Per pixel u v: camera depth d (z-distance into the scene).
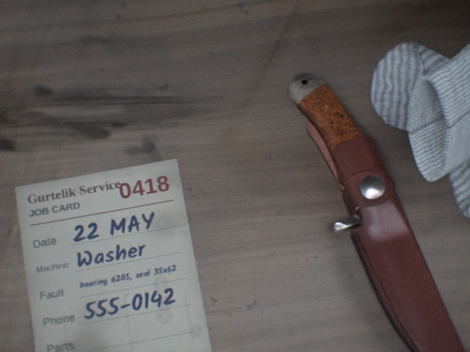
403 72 0.745
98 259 0.703
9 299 0.695
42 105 0.744
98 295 0.695
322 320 0.688
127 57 0.756
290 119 0.738
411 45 0.736
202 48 0.758
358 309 0.691
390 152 0.729
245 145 0.732
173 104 0.743
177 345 0.682
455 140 0.553
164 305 0.692
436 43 0.758
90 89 0.748
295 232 0.709
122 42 0.761
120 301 0.693
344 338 0.684
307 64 0.753
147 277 0.699
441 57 0.733
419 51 0.730
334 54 0.756
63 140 0.734
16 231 0.711
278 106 0.742
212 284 0.697
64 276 0.699
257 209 0.715
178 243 0.706
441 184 0.720
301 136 0.734
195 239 0.708
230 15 0.768
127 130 0.737
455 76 0.540
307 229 0.710
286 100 0.743
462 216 0.712
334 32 0.762
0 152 0.732
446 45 0.758
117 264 0.702
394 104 0.736
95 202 0.717
